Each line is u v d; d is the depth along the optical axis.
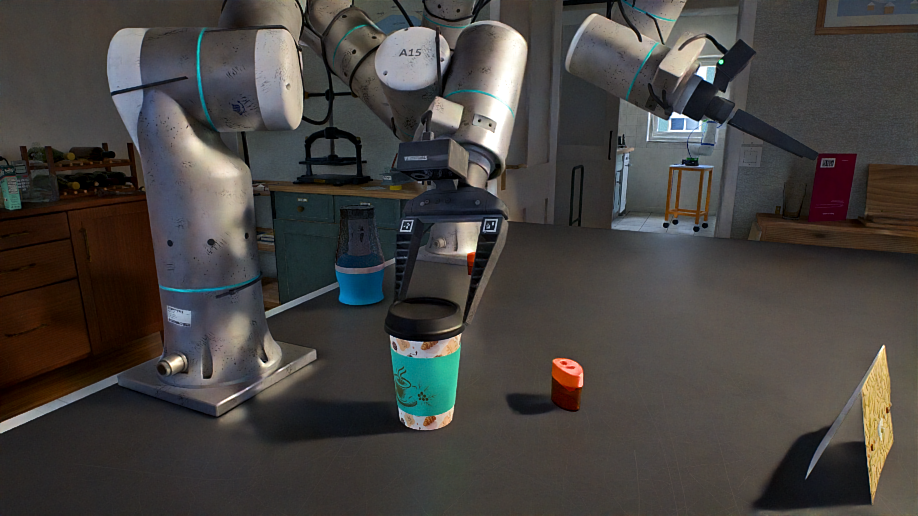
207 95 0.591
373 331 0.882
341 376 0.722
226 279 0.651
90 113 2.753
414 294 1.077
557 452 0.553
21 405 2.284
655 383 0.702
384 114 0.834
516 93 0.683
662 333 0.873
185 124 0.602
